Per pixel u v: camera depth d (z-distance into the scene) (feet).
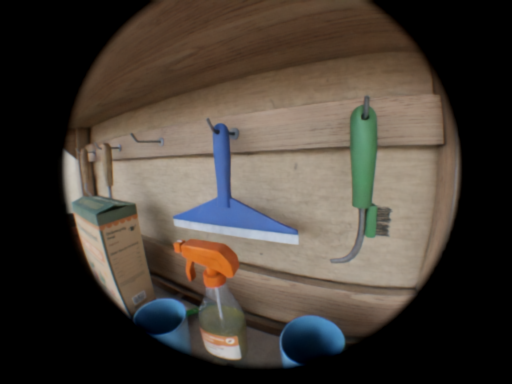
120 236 1.033
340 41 0.709
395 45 0.691
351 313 0.895
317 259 1.052
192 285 1.399
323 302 0.957
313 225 1.040
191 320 1.095
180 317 0.862
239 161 1.194
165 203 1.555
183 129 1.227
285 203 1.096
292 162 1.049
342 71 0.883
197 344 0.900
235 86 1.142
